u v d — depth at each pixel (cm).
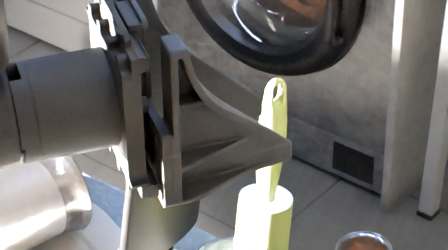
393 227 253.2
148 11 73.1
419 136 255.9
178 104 67.7
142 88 71.1
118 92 68.8
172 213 101.4
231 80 77.2
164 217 100.8
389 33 238.4
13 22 315.9
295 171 268.9
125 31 67.8
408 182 259.5
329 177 267.1
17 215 104.6
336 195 262.0
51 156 70.0
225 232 252.2
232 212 257.5
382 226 253.5
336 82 252.7
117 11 70.5
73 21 300.6
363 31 242.3
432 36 244.3
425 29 240.8
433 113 241.7
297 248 247.9
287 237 100.7
